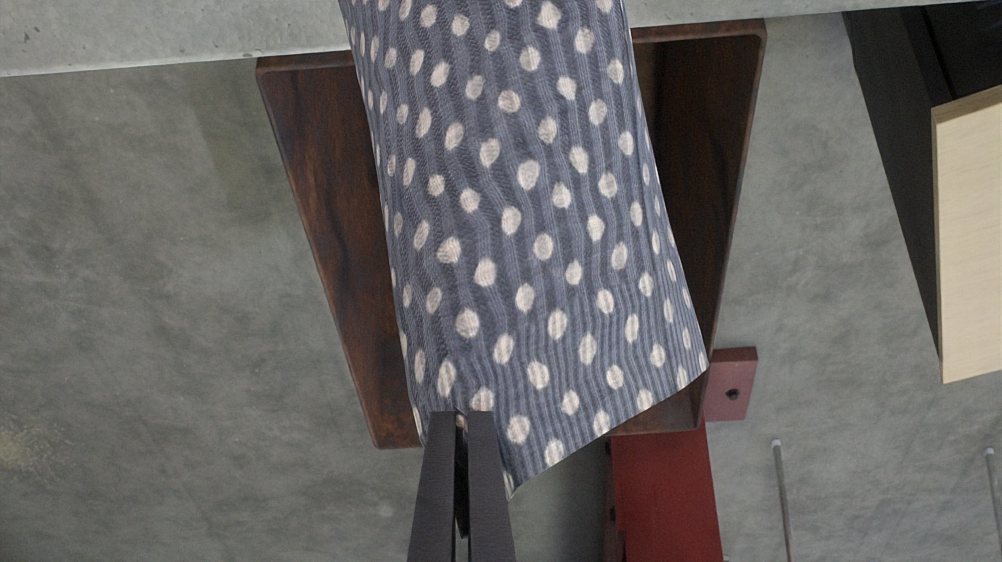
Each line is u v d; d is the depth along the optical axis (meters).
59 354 1.798
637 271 0.180
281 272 1.640
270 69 0.762
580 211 0.174
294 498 2.250
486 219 0.168
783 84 1.365
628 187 0.181
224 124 1.390
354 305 1.096
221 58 0.388
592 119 0.178
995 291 0.862
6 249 1.576
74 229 1.546
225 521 2.328
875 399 2.000
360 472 2.167
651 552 1.676
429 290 0.168
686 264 1.210
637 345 0.178
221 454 2.090
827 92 1.378
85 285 1.651
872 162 1.486
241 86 1.339
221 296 1.684
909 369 1.920
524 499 2.288
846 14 1.193
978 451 2.178
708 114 1.004
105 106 1.359
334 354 1.824
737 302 1.740
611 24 0.181
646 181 0.186
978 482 2.291
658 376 0.180
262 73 0.765
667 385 0.182
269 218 1.540
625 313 0.177
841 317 1.783
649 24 0.381
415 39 0.185
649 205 0.186
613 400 0.173
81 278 1.637
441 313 0.165
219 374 1.862
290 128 0.850
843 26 1.293
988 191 0.764
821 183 1.517
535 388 0.164
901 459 2.196
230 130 1.399
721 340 1.827
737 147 0.863
